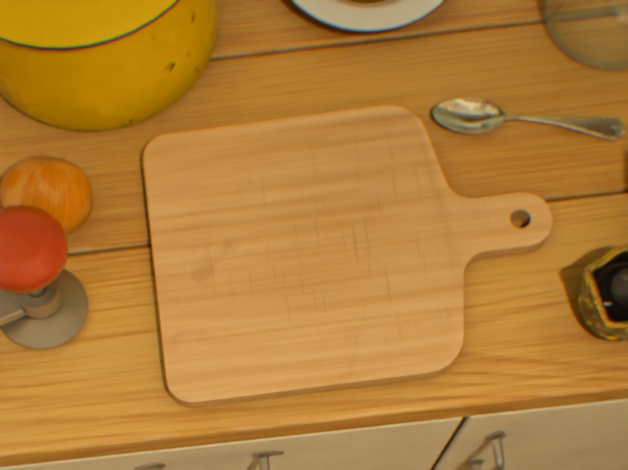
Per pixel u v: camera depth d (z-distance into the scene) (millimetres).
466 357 708
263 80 769
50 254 628
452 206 719
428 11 756
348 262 712
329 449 787
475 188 739
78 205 698
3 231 627
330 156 733
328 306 704
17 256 623
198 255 718
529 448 856
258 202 726
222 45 778
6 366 720
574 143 745
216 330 703
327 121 740
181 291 712
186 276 714
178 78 739
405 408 701
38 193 684
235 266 715
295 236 718
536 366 704
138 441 705
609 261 683
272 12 783
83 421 708
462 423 763
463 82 761
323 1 765
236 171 733
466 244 711
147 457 753
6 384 717
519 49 766
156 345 720
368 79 765
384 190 724
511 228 713
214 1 735
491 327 712
